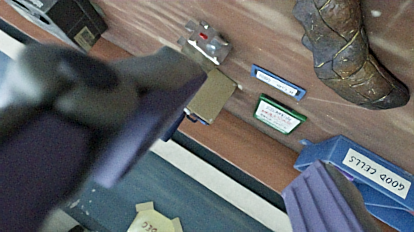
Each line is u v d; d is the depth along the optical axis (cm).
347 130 29.6
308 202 5.8
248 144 49.4
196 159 48.7
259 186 49.5
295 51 22.3
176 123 33.5
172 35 34.4
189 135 50.0
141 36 41.9
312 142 39.5
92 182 50.0
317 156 34.8
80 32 42.5
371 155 30.5
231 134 50.0
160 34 36.5
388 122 23.6
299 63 23.5
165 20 31.6
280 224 45.3
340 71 17.3
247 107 42.6
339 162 30.3
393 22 14.8
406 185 29.5
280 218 45.6
